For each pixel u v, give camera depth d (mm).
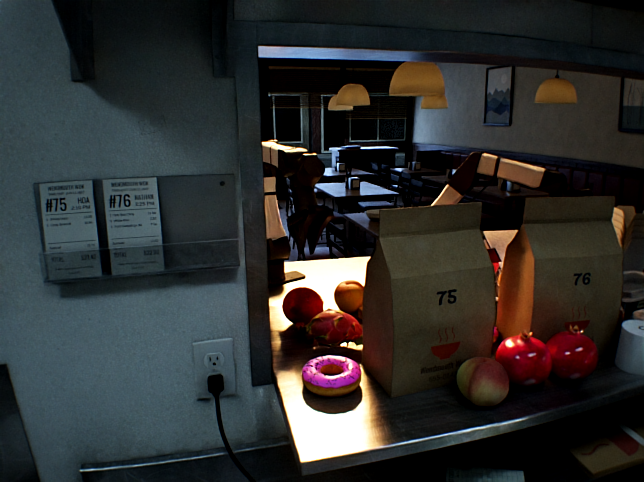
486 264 793
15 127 647
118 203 707
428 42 774
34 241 695
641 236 1226
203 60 696
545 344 831
